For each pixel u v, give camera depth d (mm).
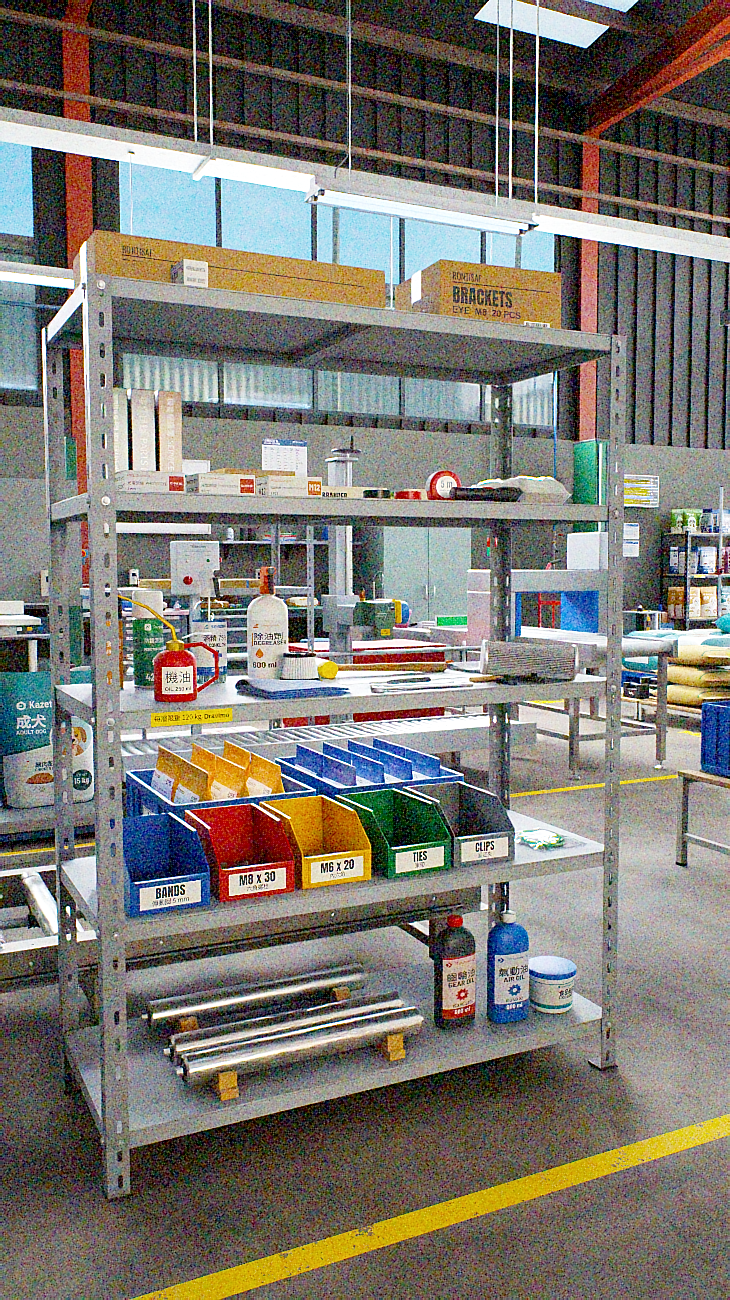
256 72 8778
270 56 8881
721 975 2875
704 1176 1927
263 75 8832
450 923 2278
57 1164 1973
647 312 10818
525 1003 2318
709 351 11188
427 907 2802
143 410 2085
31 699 4379
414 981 2538
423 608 9322
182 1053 2052
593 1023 2319
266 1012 2364
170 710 1850
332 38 9099
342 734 5188
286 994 2340
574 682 2235
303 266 2148
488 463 10048
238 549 9003
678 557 10912
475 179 9799
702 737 3877
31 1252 1719
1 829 4172
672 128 10803
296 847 2055
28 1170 1954
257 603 2269
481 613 6086
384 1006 2249
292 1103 2006
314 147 9057
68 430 8317
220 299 1841
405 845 2328
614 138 10492
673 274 10934
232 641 8272
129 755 4588
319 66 9079
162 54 8485
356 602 5333
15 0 7976
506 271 2263
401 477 9647
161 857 2139
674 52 9207
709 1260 1694
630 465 10801
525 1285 1636
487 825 2334
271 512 1909
